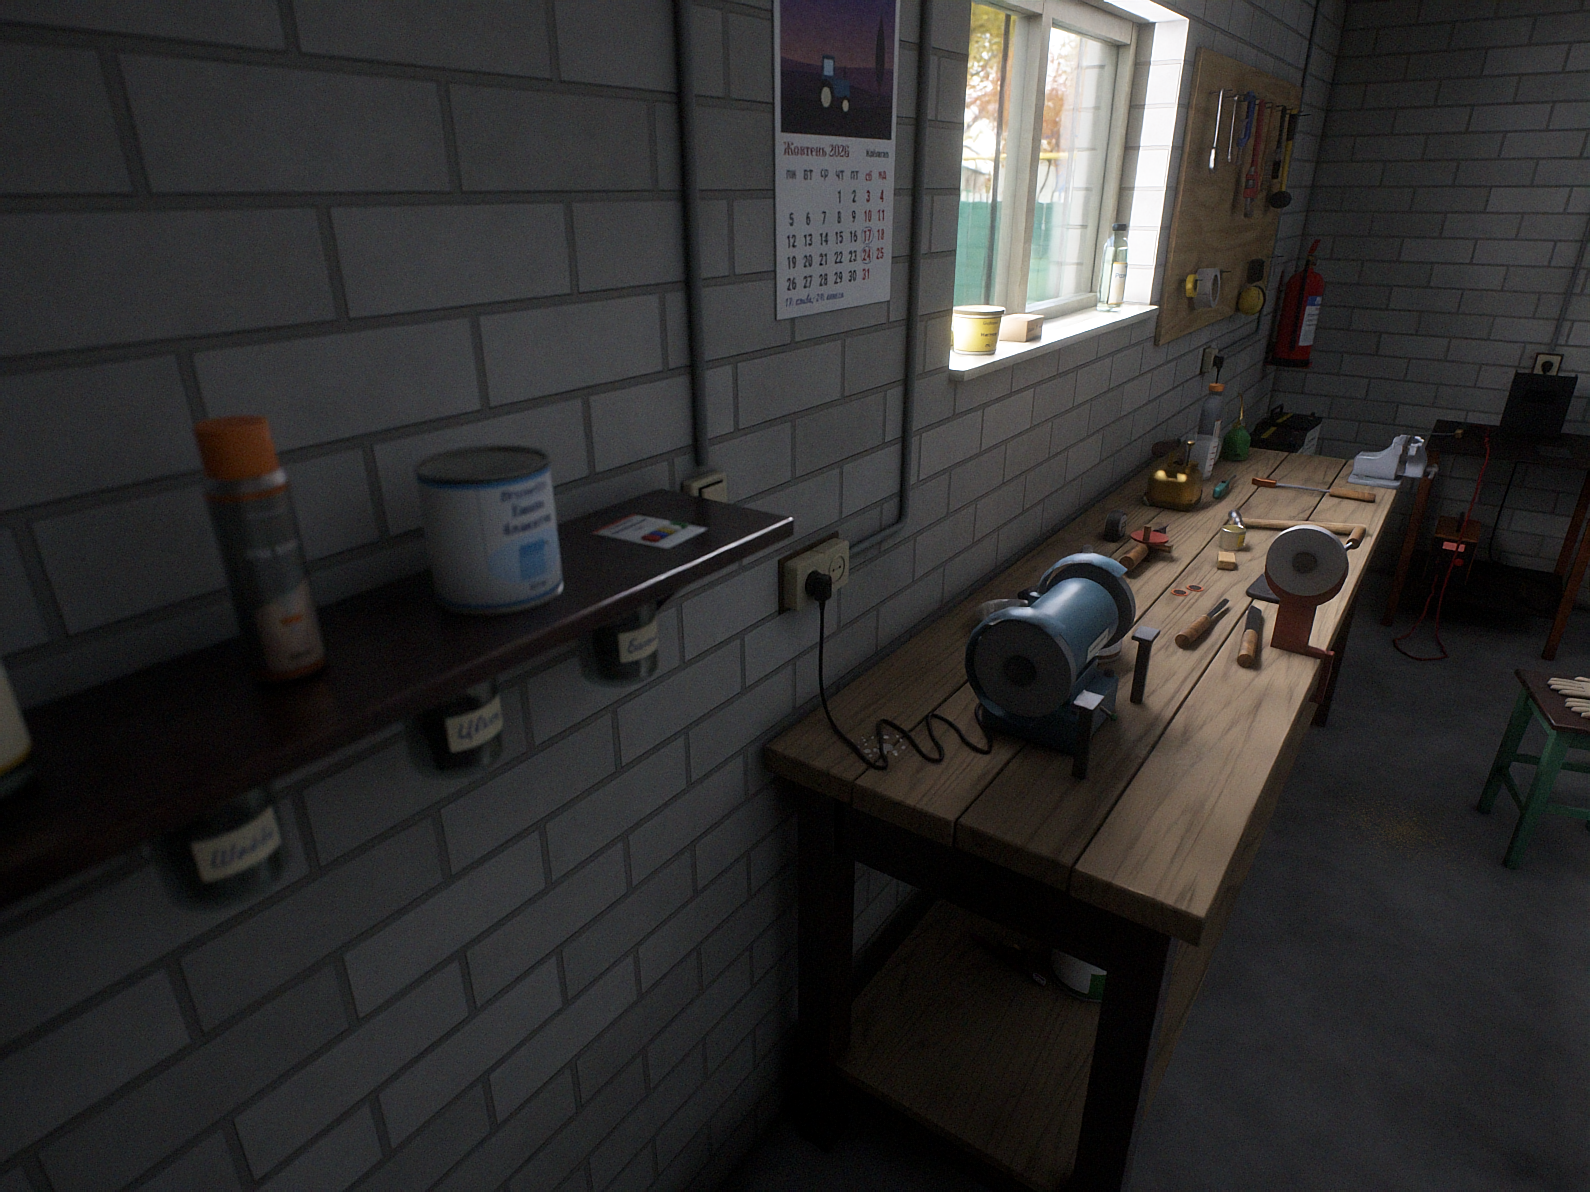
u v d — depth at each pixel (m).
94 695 0.688
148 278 0.681
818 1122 1.783
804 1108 1.795
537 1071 1.238
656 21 1.001
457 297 0.885
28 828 0.545
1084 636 1.421
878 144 1.381
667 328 1.119
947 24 1.463
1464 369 4.052
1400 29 3.810
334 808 0.903
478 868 1.072
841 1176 1.760
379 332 0.831
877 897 2.028
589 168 0.974
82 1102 0.775
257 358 0.753
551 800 1.143
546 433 1.008
